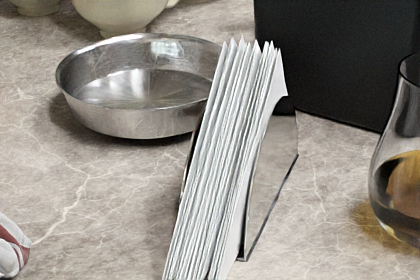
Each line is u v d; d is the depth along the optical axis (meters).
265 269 0.551
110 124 0.664
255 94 0.553
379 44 0.654
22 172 0.652
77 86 0.734
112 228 0.590
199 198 0.539
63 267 0.556
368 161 0.657
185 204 0.543
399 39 0.643
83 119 0.679
